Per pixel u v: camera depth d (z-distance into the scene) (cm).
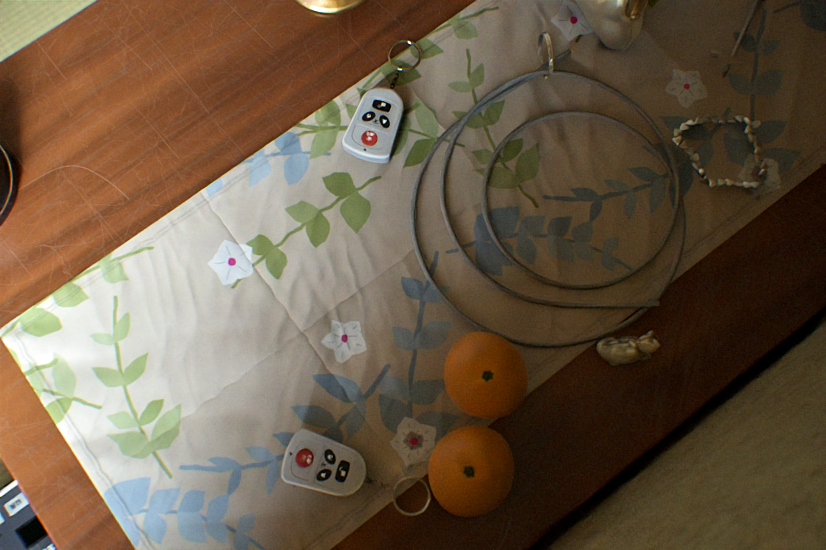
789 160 52.7
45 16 160.2
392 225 51.7
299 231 51.6
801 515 26.5
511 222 51.7
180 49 54.5
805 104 53.6
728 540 29.0
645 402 49.2
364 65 54.3
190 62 54.3
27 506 98.0
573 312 50.4
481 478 43.3
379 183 52.3
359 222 51.7
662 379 49.6
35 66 54.2
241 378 49.4
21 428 48.8
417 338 50.0
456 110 53.5
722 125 53.1
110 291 50.6
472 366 44.7
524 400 49.2
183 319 50.3
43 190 52.2
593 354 49.9
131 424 48.8
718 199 52.1
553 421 49.0
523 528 47.5
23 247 51.4
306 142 52.9
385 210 51.9
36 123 53.3
